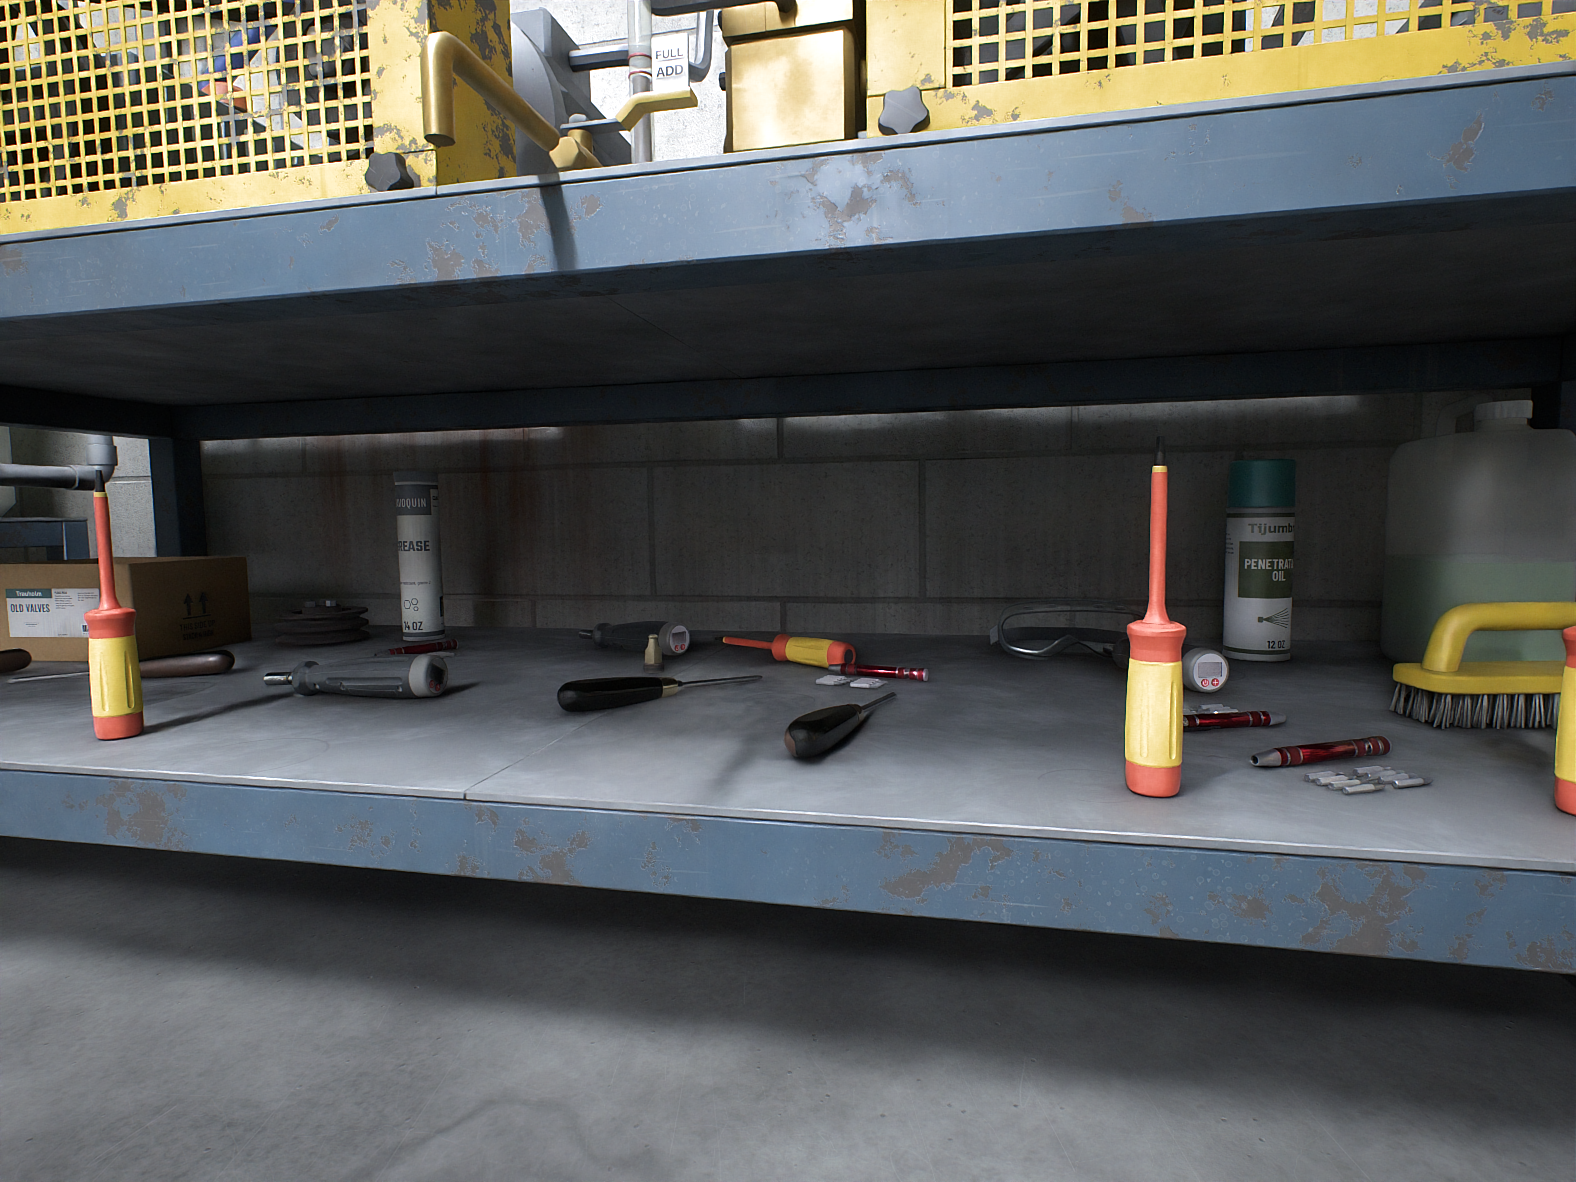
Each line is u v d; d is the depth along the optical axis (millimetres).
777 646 931
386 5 592
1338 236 421
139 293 528
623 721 676
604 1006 553
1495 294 736
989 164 414
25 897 727
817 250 436
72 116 659
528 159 772
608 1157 422
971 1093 465
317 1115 455
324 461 1363
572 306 733
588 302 720
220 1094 473
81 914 694
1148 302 747
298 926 668
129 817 566
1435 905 399
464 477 1312
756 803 478
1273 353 983
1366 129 379
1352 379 968
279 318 559
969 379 1059
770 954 616
